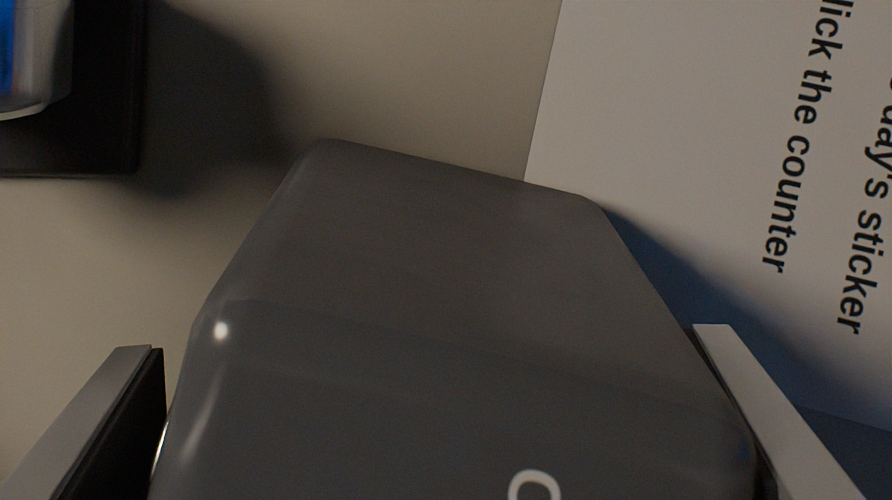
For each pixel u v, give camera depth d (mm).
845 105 196
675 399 107
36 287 200
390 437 103
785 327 199
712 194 197
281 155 198
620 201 198
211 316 106
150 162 198
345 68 197
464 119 197
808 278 198
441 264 128
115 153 192
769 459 110
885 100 196
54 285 200
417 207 152
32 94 155
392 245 131
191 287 200
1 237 199
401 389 103
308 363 103
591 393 105
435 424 103
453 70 196
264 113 197
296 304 107
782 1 195
